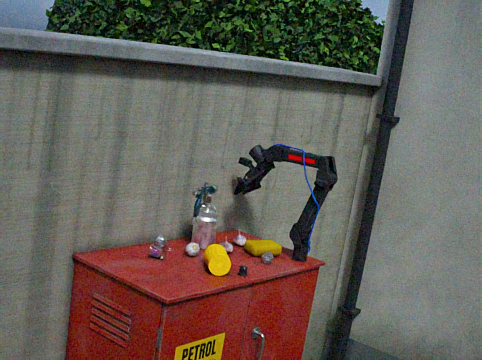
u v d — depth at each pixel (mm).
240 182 3170
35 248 2584
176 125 2988
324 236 4091
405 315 4063
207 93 3082
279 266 2989
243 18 7259
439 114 3886
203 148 3147
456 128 3829
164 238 2975
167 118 2939
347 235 4276
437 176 3911
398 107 4035
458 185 3838
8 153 2403
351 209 4252
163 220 3064
